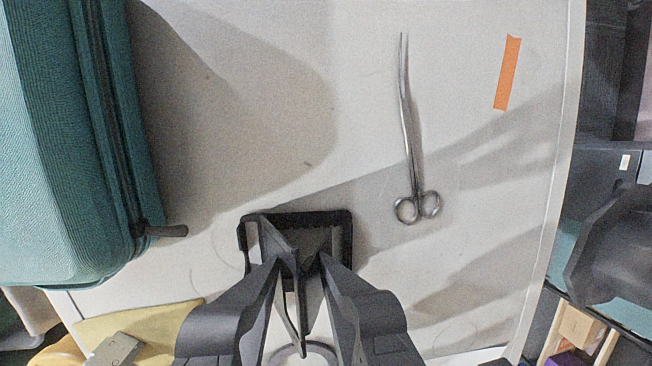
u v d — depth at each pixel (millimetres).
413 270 196
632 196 207
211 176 149
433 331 222
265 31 130
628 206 210
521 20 150
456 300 215
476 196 184
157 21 120
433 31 144
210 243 162
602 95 1007
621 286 200
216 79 134
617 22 911
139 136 121
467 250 199
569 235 1081
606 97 1014
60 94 76
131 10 116
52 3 69
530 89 165
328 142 154
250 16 127
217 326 59
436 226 186
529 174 187
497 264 210
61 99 77
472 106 162
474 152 173
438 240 191
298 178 158
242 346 85
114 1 99
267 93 140
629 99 978
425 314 213
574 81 169
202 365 53
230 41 129
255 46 132
